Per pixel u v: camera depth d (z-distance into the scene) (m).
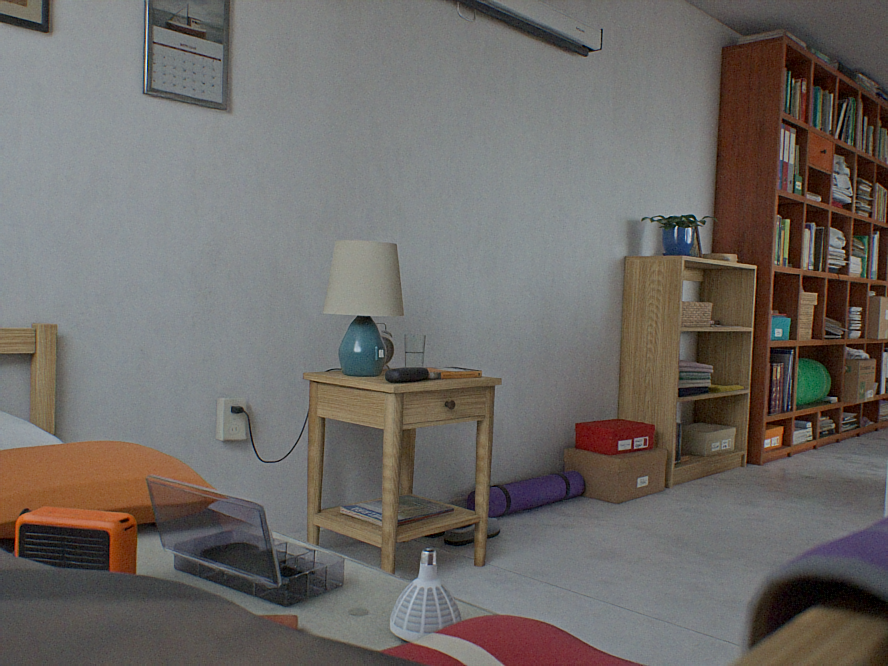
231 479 2.394
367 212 2.716
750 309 4.273
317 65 2.537
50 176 1.982
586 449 3.537
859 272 5.428
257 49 2.380
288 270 2.500
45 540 0.950
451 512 2.524
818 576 0.288
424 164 2.896
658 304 3.766
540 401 3.468
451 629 0.780
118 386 2.133
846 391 5.251
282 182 2.467
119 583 0.638
